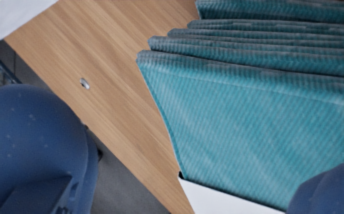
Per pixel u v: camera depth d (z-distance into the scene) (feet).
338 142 1.062
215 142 1.307
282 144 1.157
